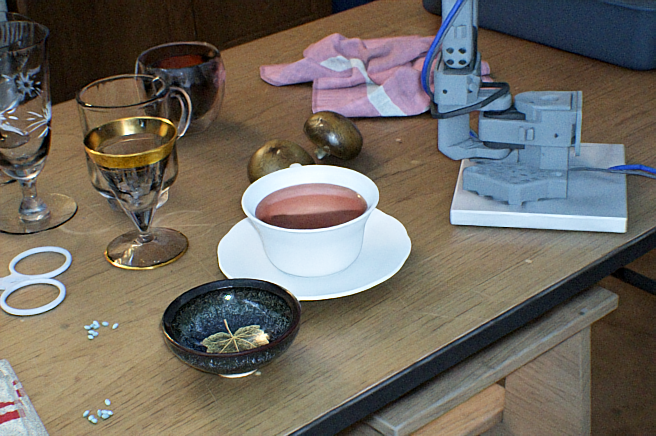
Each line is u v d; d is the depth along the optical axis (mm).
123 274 921
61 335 850
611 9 1215
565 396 1447
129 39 2934
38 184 1072
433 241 940
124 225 993
